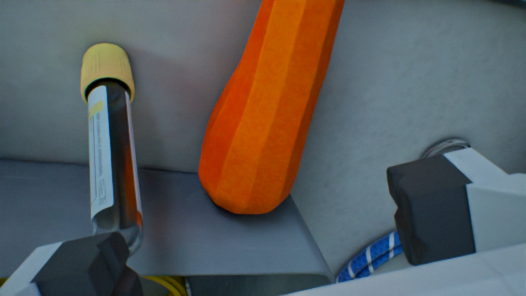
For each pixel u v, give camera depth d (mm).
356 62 218
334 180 274
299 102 180
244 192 197
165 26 183
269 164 191
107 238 89
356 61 218
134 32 182
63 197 198
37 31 173
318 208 289
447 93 247
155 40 187
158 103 208
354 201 293
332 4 161
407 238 88
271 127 182
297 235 228
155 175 226
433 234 77
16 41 174
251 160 189
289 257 216
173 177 229
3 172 198
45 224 186
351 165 268
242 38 195
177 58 194
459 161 83
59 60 183
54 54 181
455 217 76
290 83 174
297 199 278
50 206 193
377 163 273
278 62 170
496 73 245
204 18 185
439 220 76
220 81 207
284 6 162
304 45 167
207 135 202
